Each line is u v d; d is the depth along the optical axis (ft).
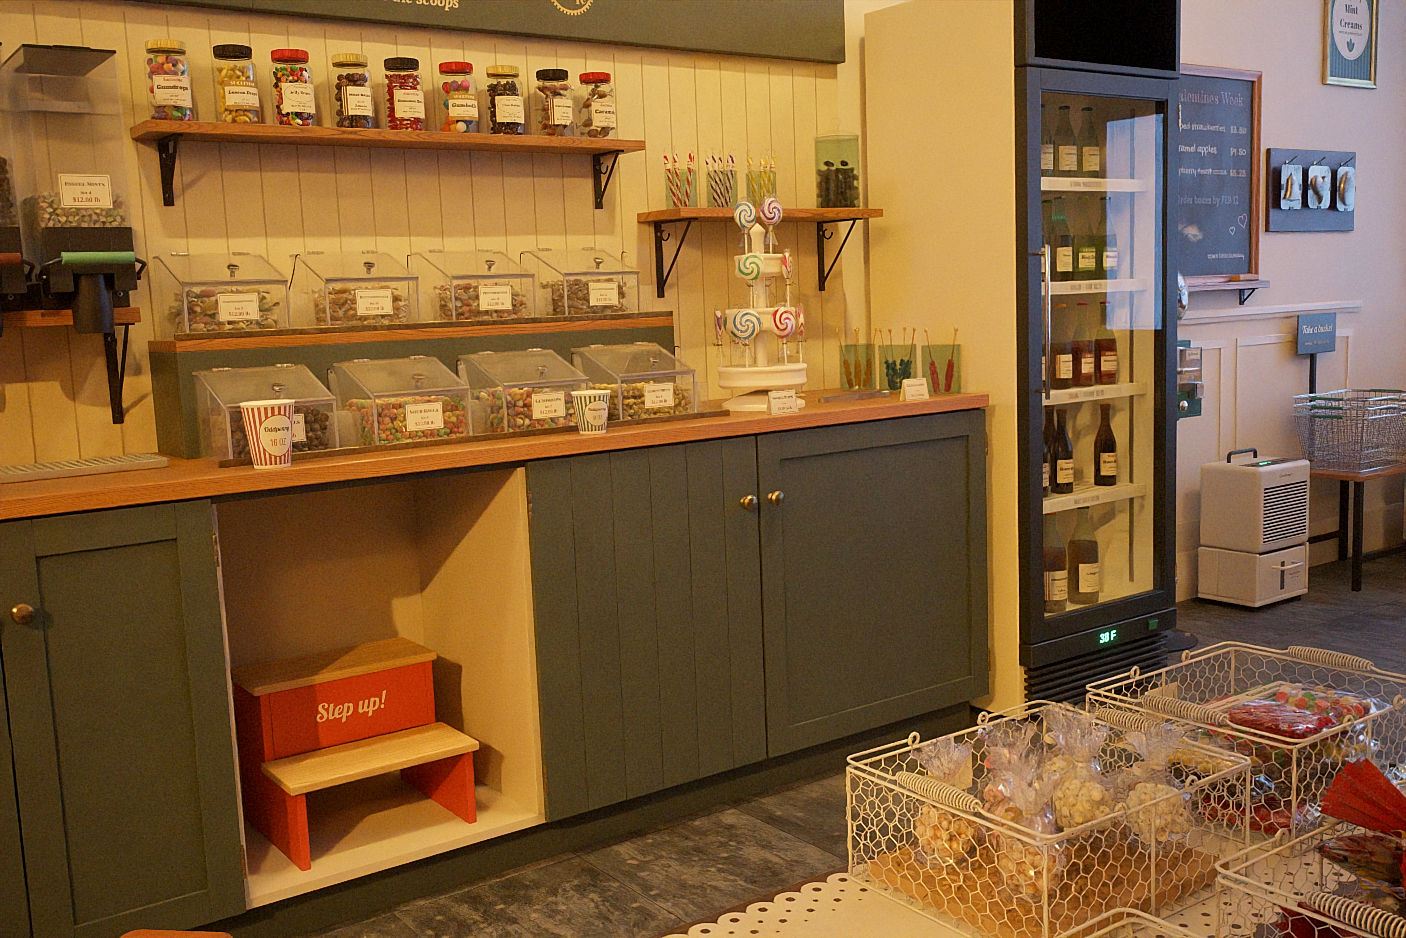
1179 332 15.482
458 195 10.058
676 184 10.746
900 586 10.708
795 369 10.304
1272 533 15.141
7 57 8.264
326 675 8.780
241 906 7.792
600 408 8.961
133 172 8.733
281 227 9.315
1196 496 15.939
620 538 9.095
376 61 9.609
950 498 10.955
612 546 9.063
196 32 8.887
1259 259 16.276
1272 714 5.859
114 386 8.758
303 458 8.142
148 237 8.819
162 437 8.827
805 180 11.974
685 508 9.389
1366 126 17.397
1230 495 15.205
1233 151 15.753
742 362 11.736
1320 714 5.959
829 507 10.201
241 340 8.548
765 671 9.947
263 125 8.768
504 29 10.035
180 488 7.364
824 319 12.238
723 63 11.355
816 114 11.978
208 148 8.991
